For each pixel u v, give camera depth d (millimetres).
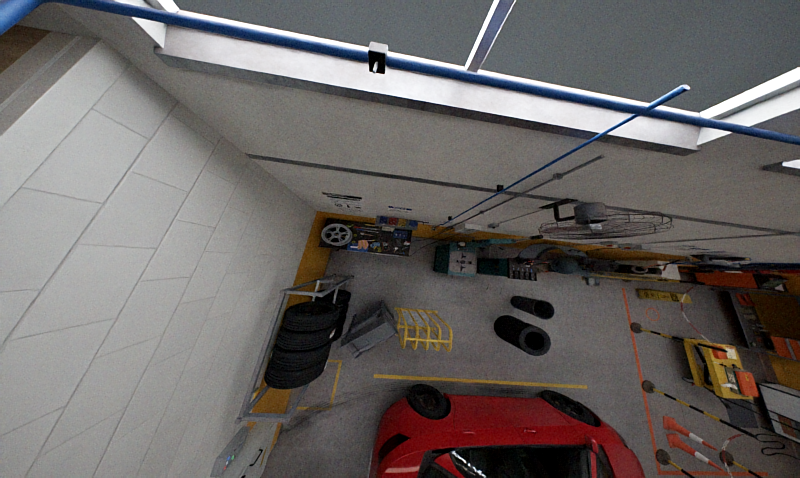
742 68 513
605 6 425
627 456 2224
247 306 1333
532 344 2822
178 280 830
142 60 558
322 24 515
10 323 459
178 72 586
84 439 630
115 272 625
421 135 756
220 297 1079
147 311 737
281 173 1273
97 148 538
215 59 528
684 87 432
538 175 963
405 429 2108
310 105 662
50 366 531
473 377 2997
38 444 537
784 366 3439
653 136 645
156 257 732
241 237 1149
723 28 441
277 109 697
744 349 3679
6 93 436
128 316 682
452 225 2290
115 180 585
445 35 509
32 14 464
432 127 706
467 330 3191
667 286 3890
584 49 509
